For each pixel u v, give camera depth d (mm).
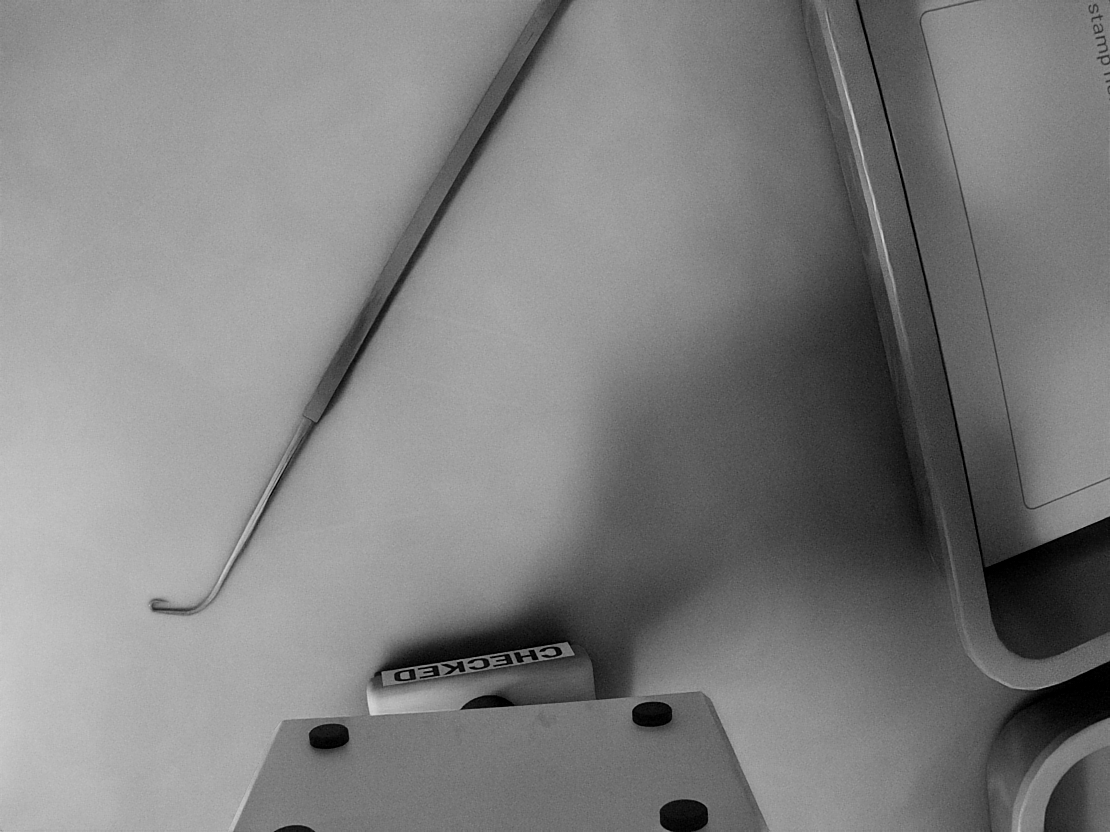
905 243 242
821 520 297
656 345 282
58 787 272
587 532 286
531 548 284
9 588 262
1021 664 264
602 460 284
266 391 267
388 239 267
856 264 289
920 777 315
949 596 308
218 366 264
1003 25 276
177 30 251
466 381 275
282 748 175
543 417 280
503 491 281
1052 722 294
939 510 255
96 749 272
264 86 256
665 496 288
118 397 261
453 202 268
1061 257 288
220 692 276
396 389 272
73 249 254
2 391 256
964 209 281
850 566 301
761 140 279
